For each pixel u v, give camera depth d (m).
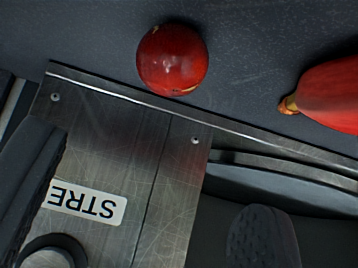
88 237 0.225
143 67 0.155
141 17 0.170
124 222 0.233
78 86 0.249
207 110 0.273
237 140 0.287
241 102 0.241
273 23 0.149
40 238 0.207
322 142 0.279
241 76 0.203
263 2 0.138
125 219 0.234
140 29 0.181
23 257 0.202
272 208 0.099
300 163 0.308
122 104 0.254
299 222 0.554
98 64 0.239
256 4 0.140
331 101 0.142
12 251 0.058
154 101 0.261
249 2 0.140
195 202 0.249
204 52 0.156
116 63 0.230
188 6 0.152
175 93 0.164
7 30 0.221
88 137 0.242
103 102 0.251
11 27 0.215
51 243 0.208
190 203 0.248
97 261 0.223
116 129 0.248
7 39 0.235
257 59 0.181
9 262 0.060
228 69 0.199
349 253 0.451
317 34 0.148
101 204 0.232
